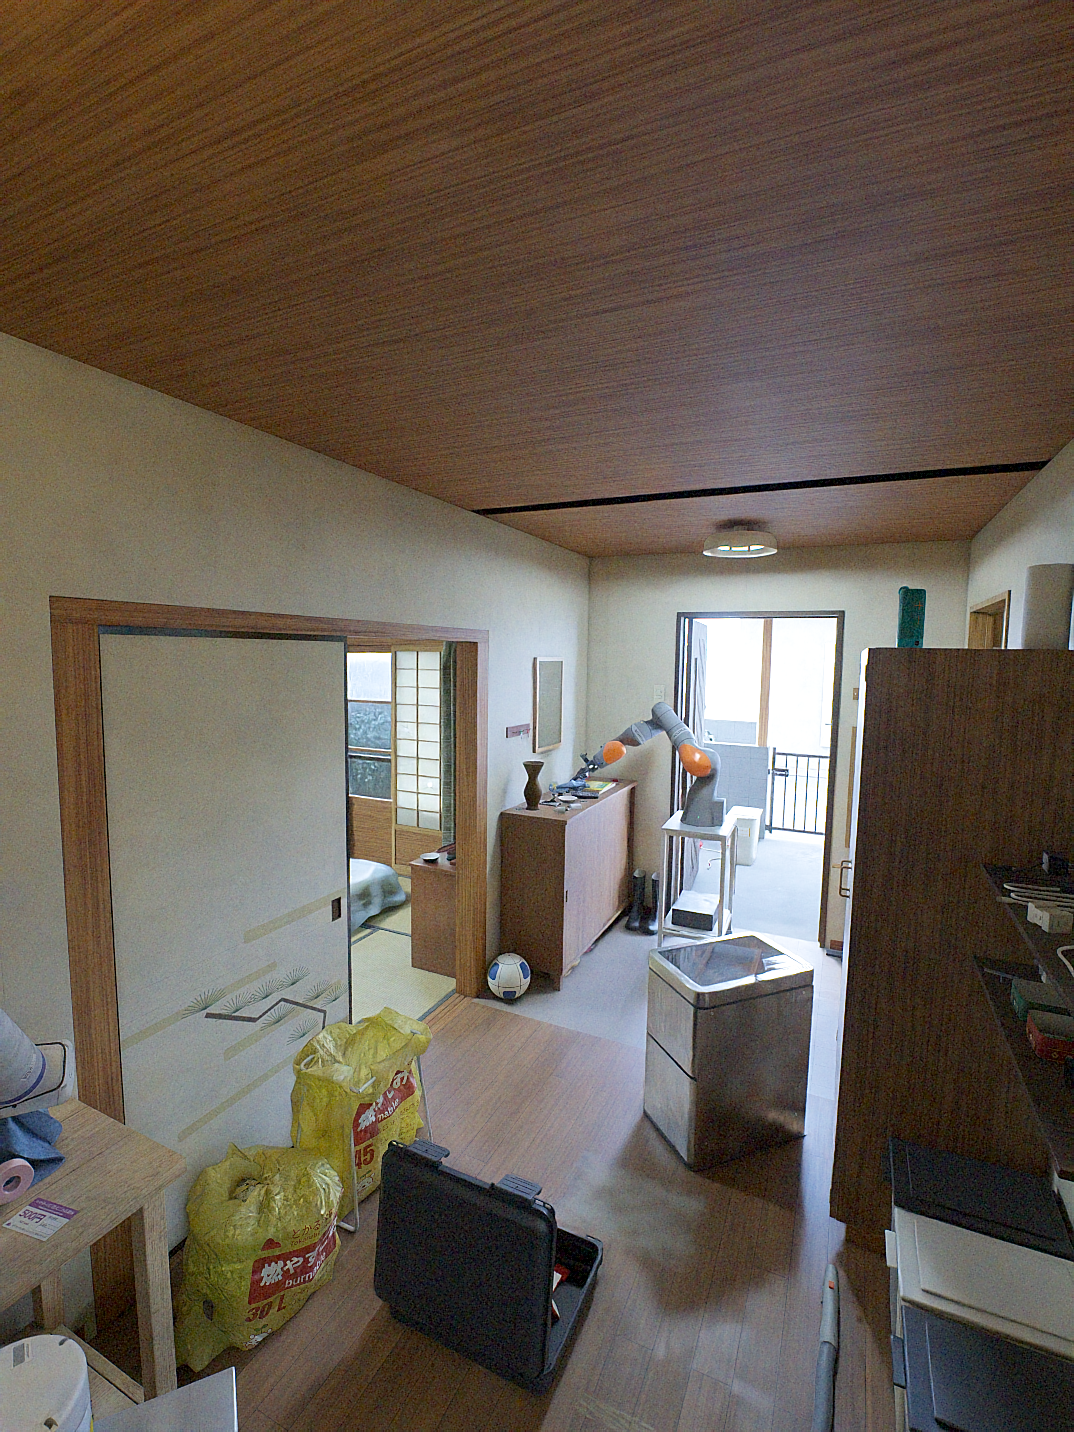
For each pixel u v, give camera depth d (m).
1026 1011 1.397
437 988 3.476
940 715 1.767
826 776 11.685
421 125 0.817
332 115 0.802
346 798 2.473
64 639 1.516
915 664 1.783
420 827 5.165
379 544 2.514
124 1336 1.649
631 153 0.859
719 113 0.790
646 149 0.851
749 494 2.675
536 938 3.476
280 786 2.179
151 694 1.754
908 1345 1.256
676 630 4.269
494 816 3.464
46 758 1.494
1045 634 1.773
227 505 1.895
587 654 4.559
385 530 2.542
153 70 0.736
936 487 2.498
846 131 0.812
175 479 1.744
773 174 0.891
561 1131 2.435
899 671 1.801
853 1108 1.936
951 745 1.761
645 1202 2.116
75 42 0.698
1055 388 1.565
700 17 0.667
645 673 4.392
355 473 2.372
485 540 3.231
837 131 0.812
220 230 1.029
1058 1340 1.261
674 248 1.063
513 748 3.622
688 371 1.529
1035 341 1.337
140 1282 1.278
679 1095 2.297
